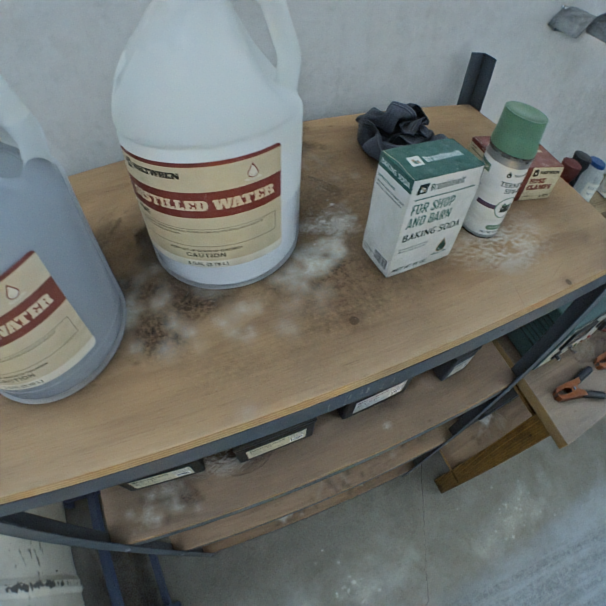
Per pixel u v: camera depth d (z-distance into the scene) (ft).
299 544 4.569
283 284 1.282
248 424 1.019
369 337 1.176
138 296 1.224
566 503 4.863
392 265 1.276
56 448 0.907
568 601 3.980
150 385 1.043
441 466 5.258
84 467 0.887
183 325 1.168
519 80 2.412
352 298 1.261
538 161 1.530
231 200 0.956
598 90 2.788
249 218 1.030
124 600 3.923
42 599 1.777
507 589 4.173
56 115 1.488
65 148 1.630
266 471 2.199
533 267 1.398
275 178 0.988
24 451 0.888
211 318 1.189
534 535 4.607
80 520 4.472
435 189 1.055
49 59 1.287
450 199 1.126
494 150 1.211
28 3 1.069
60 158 1.655
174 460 1.028
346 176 1.660
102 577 4.060
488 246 1.449
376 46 1.873
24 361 0.793
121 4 1.255
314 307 1.233
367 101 2.149
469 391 2.564
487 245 1.452
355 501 4.942
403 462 3.579
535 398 2.806
